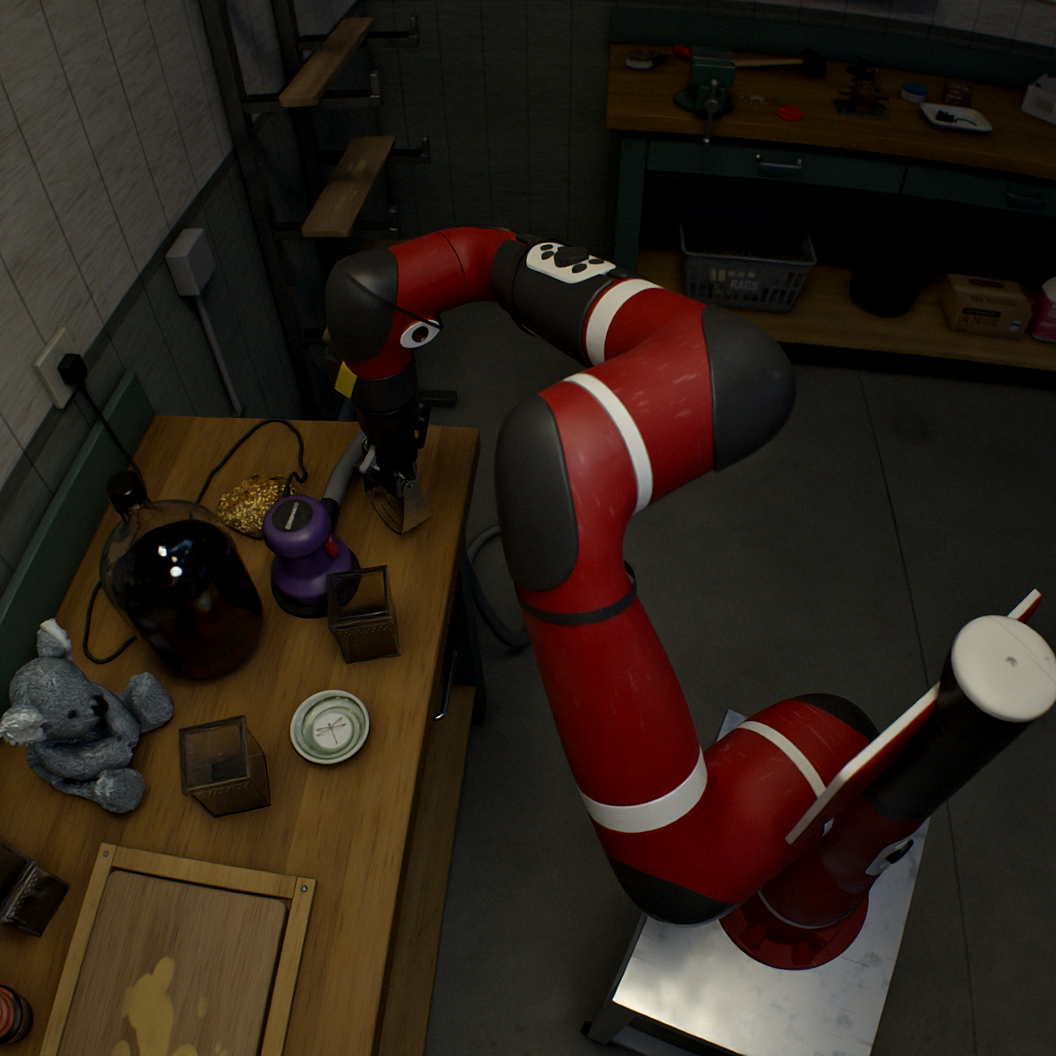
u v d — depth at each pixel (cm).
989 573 213.4
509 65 233.4
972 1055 140.2
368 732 96.7
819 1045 87.4
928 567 215.1
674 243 279.6
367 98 143.5
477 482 235.6
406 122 251.3
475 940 159.6
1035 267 265.4
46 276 101.0
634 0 213.6
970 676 50.7
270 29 160.5
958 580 212.2
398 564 111.8
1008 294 242.8
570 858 170.1
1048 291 234.1
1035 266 265.1
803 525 224.6
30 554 101.1
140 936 79.6
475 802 178.2
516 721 190.2
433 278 81.9
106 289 116.2
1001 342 244.9
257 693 99.8
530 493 51.5
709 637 203.2
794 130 187.6
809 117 191.2
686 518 226.6
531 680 196.8
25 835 87.5
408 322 83.5
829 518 226.0
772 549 219.7
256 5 151.7
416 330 84.3
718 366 53.3
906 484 233.7
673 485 54.9
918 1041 143.0
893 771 62.2
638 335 60.8
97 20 101.3
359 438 120.4
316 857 87.2
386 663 102.4
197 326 147.7
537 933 160.4
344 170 180.2
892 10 204.8
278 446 126.1
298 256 195.9
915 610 206.7
